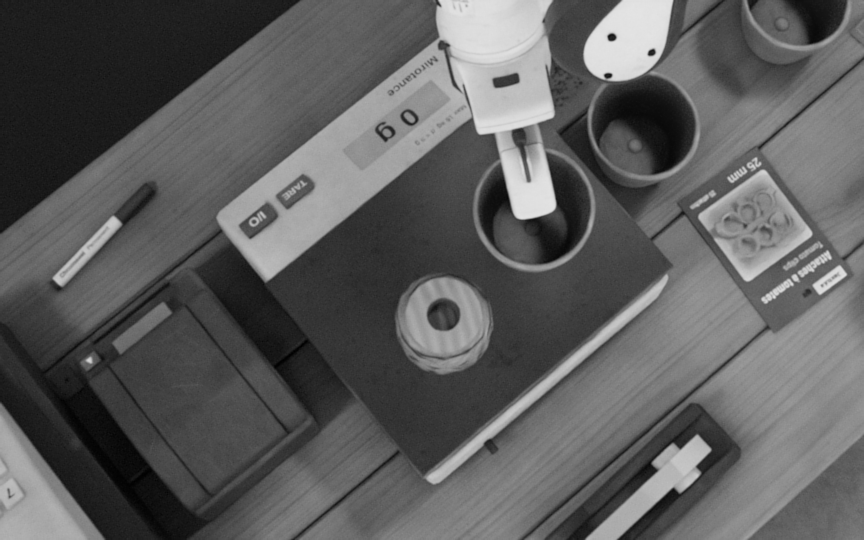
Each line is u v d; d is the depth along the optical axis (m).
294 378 1.642
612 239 1.580
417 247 1.574
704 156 1.712
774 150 1.716
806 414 1.643
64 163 2.633
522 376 1.543
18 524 1.413
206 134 1.706
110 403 1.508
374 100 1.668
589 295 1.565
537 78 1.358
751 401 1.646
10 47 2.682
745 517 1.615
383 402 1.534
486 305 1.487
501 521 1.609
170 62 2.682
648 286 1.569
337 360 1.543
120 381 1.519
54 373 1.635
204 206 1.686
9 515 1.418
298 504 1.609
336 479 1.616
